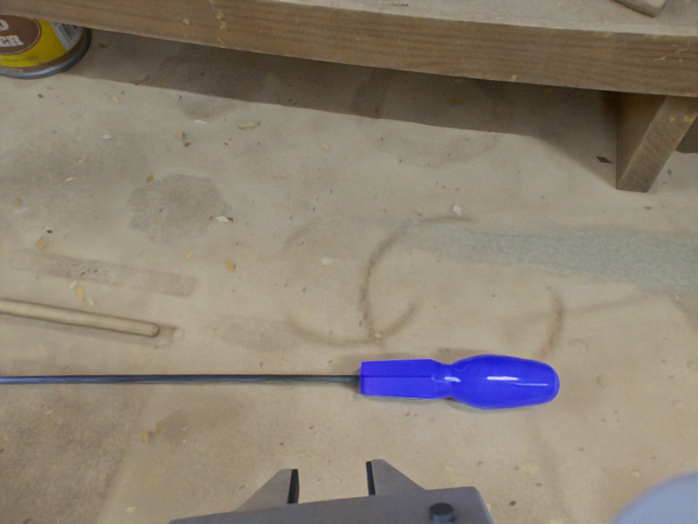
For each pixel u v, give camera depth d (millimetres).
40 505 294
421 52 304
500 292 343
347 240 365
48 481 300
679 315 332
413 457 298
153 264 361
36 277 357
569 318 333
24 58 429
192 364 327
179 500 292
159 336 336
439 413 308
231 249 364
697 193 373
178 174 396
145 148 408
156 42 461
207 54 454
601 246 354
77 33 445
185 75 443
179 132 412
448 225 367
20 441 310
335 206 378
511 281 346
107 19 331
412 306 340
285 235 368
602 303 337
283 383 319
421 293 344
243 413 312
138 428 310
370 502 151
